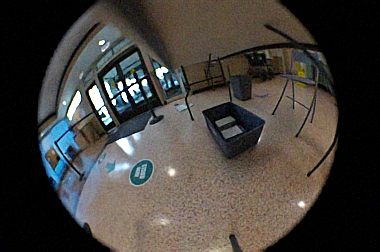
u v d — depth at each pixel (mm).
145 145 999
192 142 805
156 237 137
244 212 195
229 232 125
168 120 1424
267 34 115
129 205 337
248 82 1003
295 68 1124
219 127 735
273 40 146
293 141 324
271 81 1629
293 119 455
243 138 437
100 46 945
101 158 1017
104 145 1497
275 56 1811
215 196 344
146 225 210
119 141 1384
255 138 476
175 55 369
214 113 872
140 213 290
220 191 360
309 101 388
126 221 200
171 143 888
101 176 618
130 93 2270
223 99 1452
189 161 628
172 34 151
